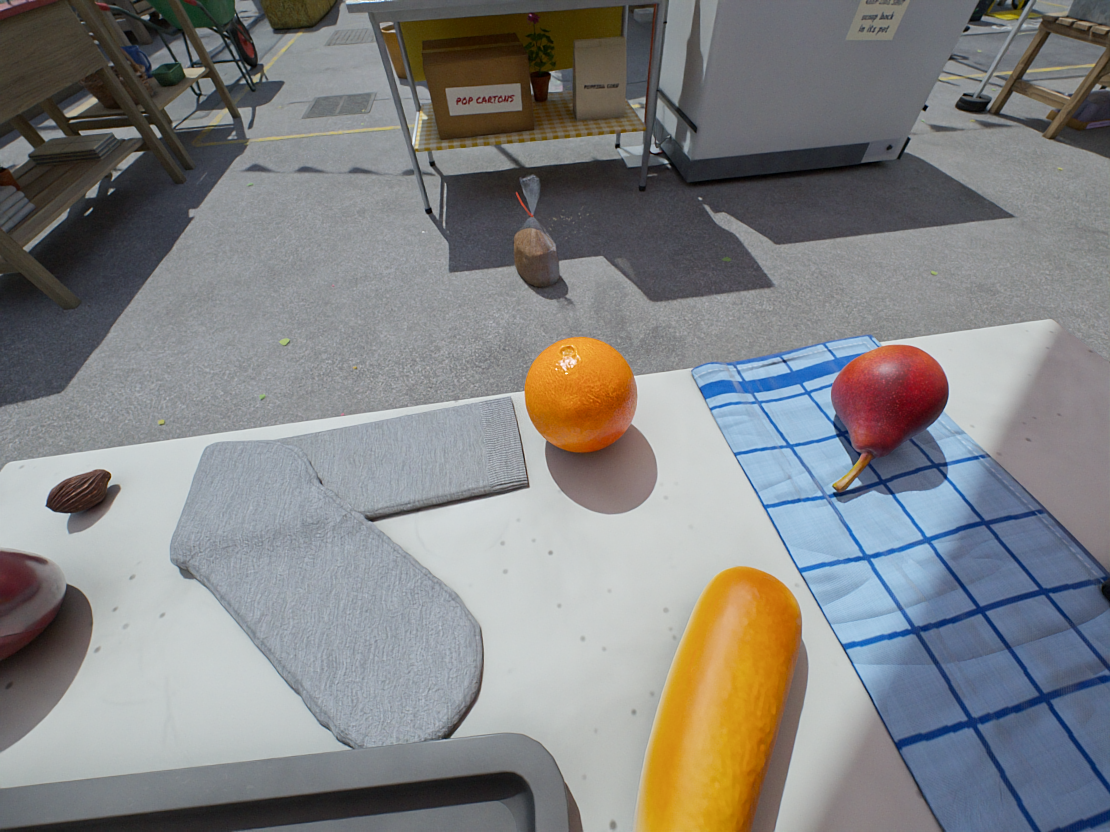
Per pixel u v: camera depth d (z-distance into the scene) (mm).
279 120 2894
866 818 203
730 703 195
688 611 260
